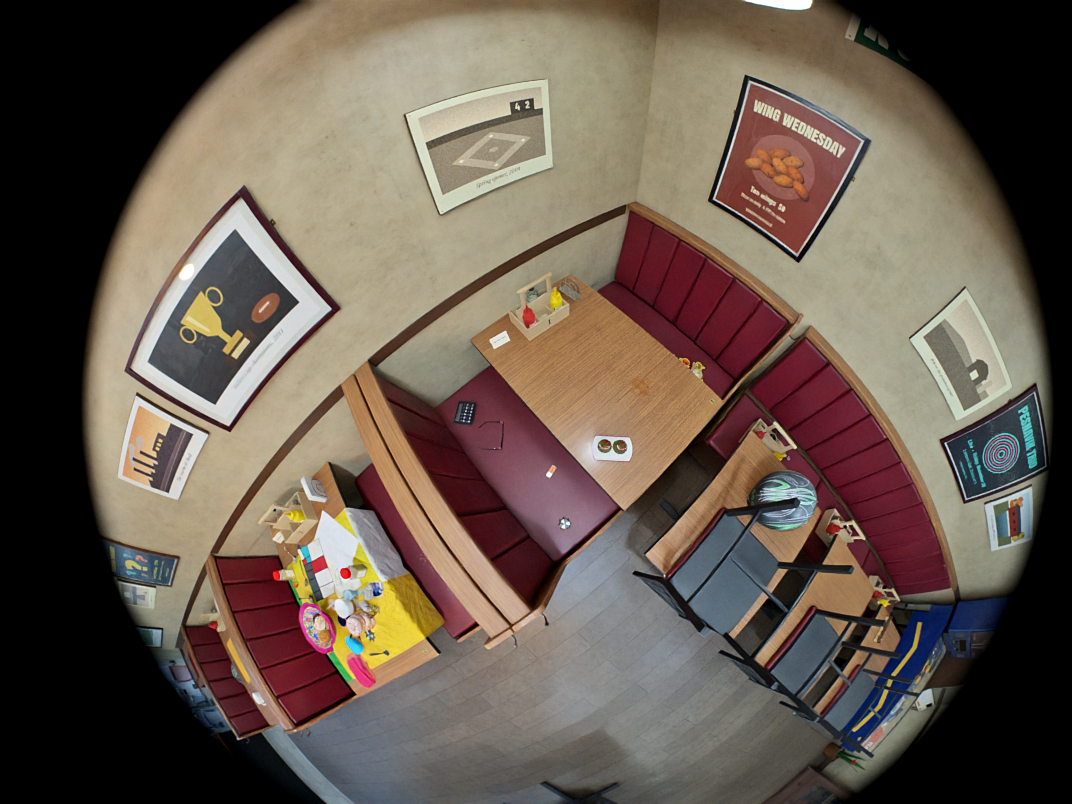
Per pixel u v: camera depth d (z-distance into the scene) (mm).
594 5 282
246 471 714
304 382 794
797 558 1330
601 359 1309
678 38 420
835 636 655
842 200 538
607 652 1375
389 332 984
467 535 735
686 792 644
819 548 1134
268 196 313
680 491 1778
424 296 993
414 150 534
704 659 1296
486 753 970
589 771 898
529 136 708
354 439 1213
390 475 798
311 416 903
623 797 704
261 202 307
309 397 851
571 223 1230
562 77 554
